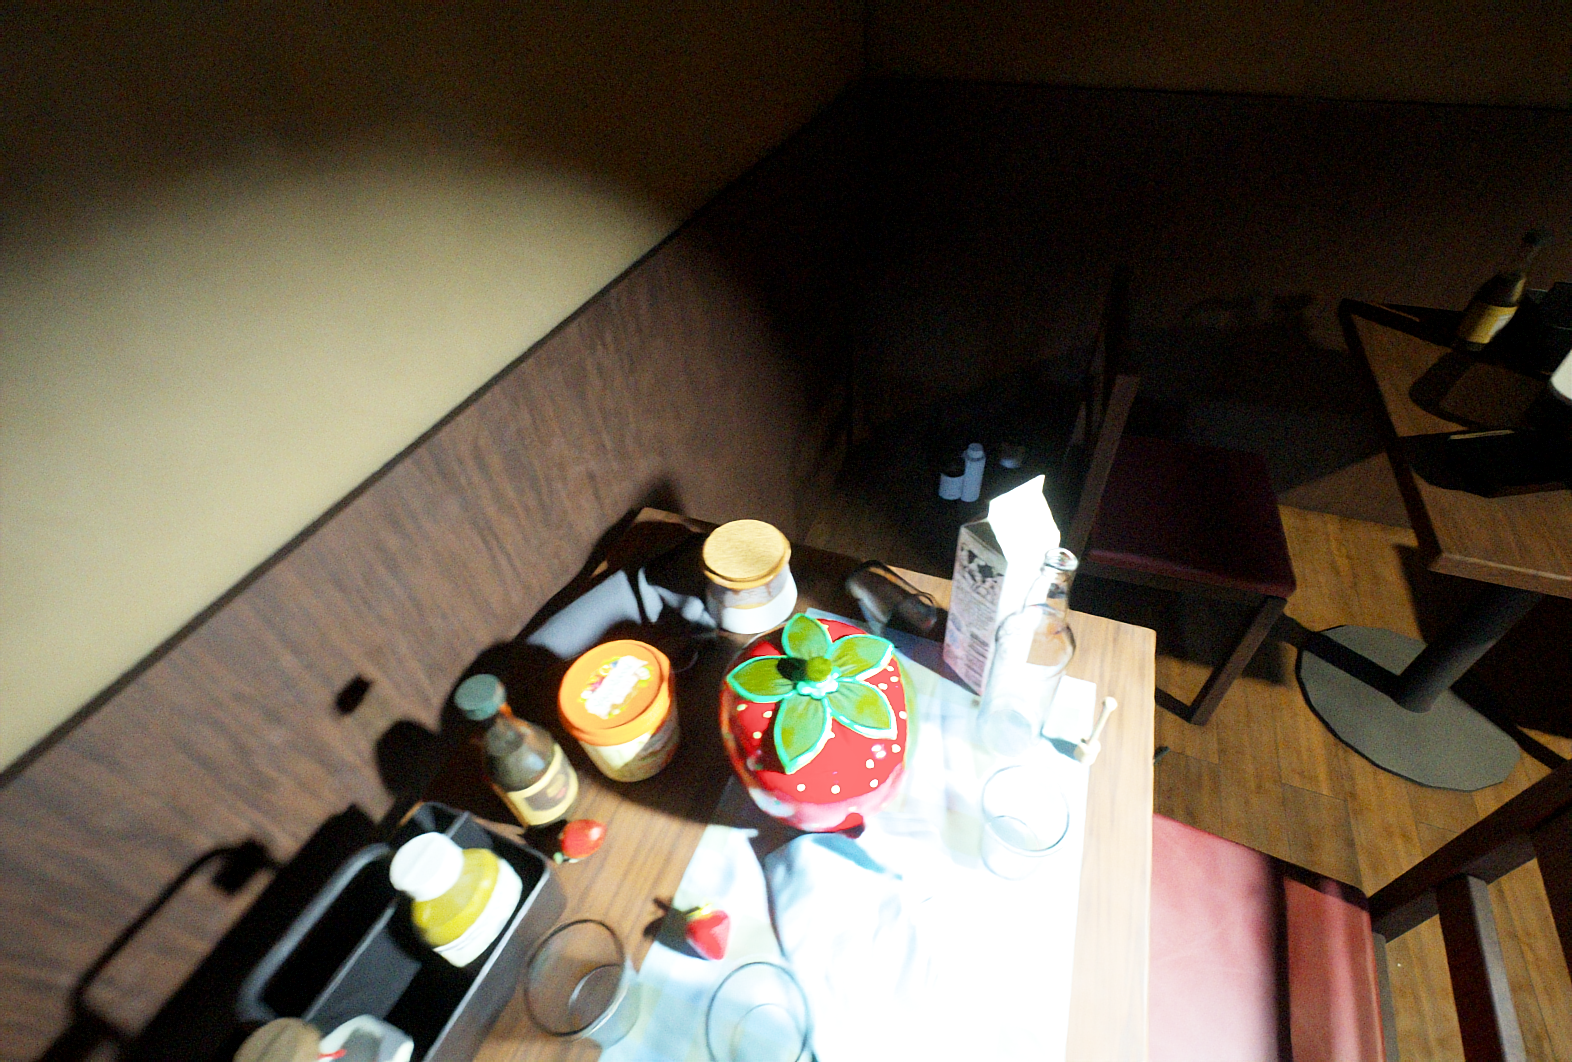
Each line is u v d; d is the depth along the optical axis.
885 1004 0.578
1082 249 1.794
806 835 0.640
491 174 0.714
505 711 0.797
